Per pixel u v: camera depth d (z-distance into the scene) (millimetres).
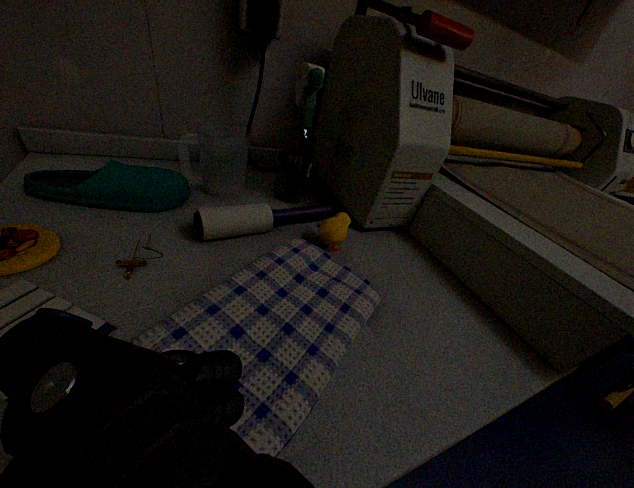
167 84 460
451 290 399
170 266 314
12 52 372
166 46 428
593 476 1004
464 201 414
